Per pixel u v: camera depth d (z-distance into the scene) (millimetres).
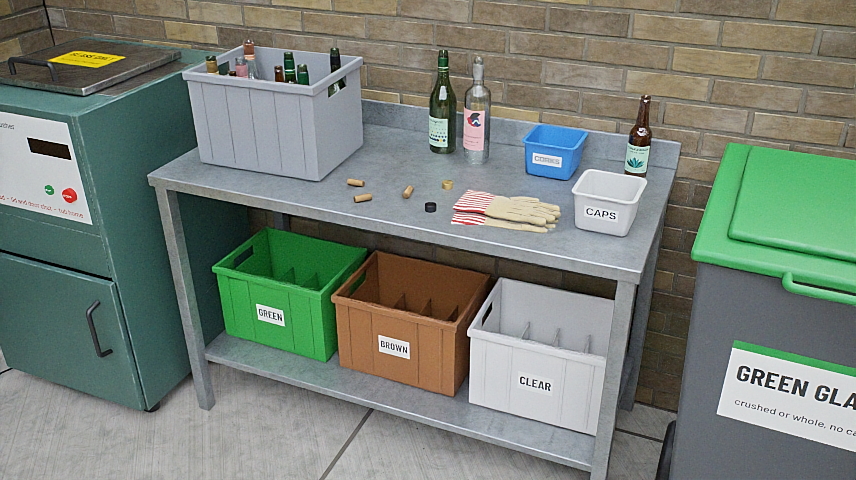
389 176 2102
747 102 1983
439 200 1969
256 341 2495
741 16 1895
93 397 2609
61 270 2270
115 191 2140
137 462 2346
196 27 2573
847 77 1865
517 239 1786
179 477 2291
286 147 2053
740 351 1448
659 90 2060
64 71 2223
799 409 1456
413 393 2280
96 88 2123
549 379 2082
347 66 2091
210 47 2591
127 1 2641
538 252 1736
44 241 2263
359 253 2472
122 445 2409
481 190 2019
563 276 2454
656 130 2111
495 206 1880
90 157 2033
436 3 2196
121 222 2185
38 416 2529
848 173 1613
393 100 2401
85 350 2399
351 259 2536
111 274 2208
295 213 1974
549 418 2146
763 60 1926
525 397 2145
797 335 1382
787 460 1526
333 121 2085
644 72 2055
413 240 2628
